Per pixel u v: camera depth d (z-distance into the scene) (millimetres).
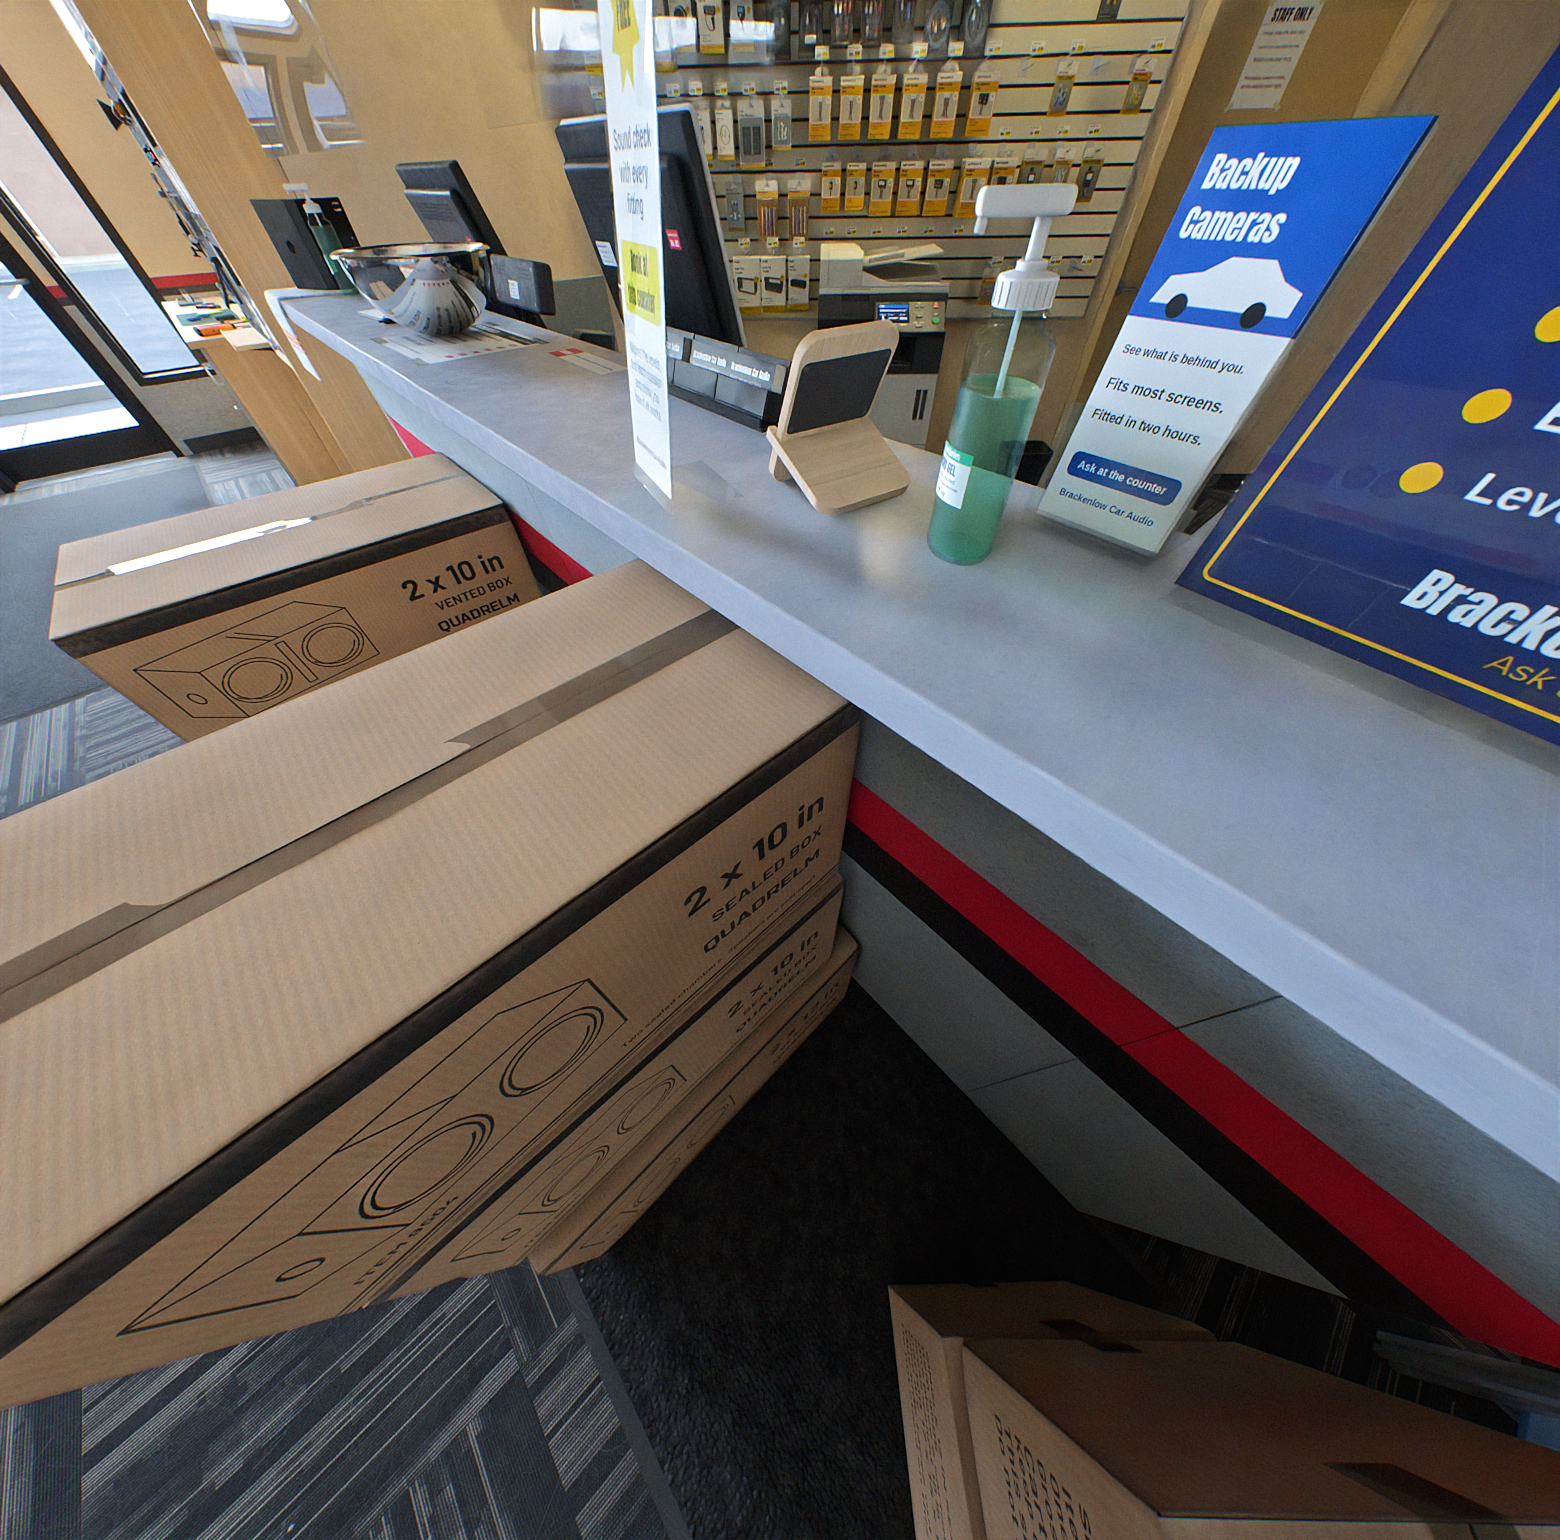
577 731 448
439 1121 386
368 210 2080
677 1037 643
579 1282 998
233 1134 263
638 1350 940
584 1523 823
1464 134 2228
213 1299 321
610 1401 904
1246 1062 407
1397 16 2096
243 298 2243
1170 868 231
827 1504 829
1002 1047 814
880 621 345
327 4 1775
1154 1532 295
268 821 388
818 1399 899
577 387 731
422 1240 481
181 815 393
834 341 390
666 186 728
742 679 490
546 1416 894
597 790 405
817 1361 928
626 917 409
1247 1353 585
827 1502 830
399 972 314
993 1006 740
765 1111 1175
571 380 756
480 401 692
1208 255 313
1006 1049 805
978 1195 1074
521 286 1076
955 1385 615
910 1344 812
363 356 909
